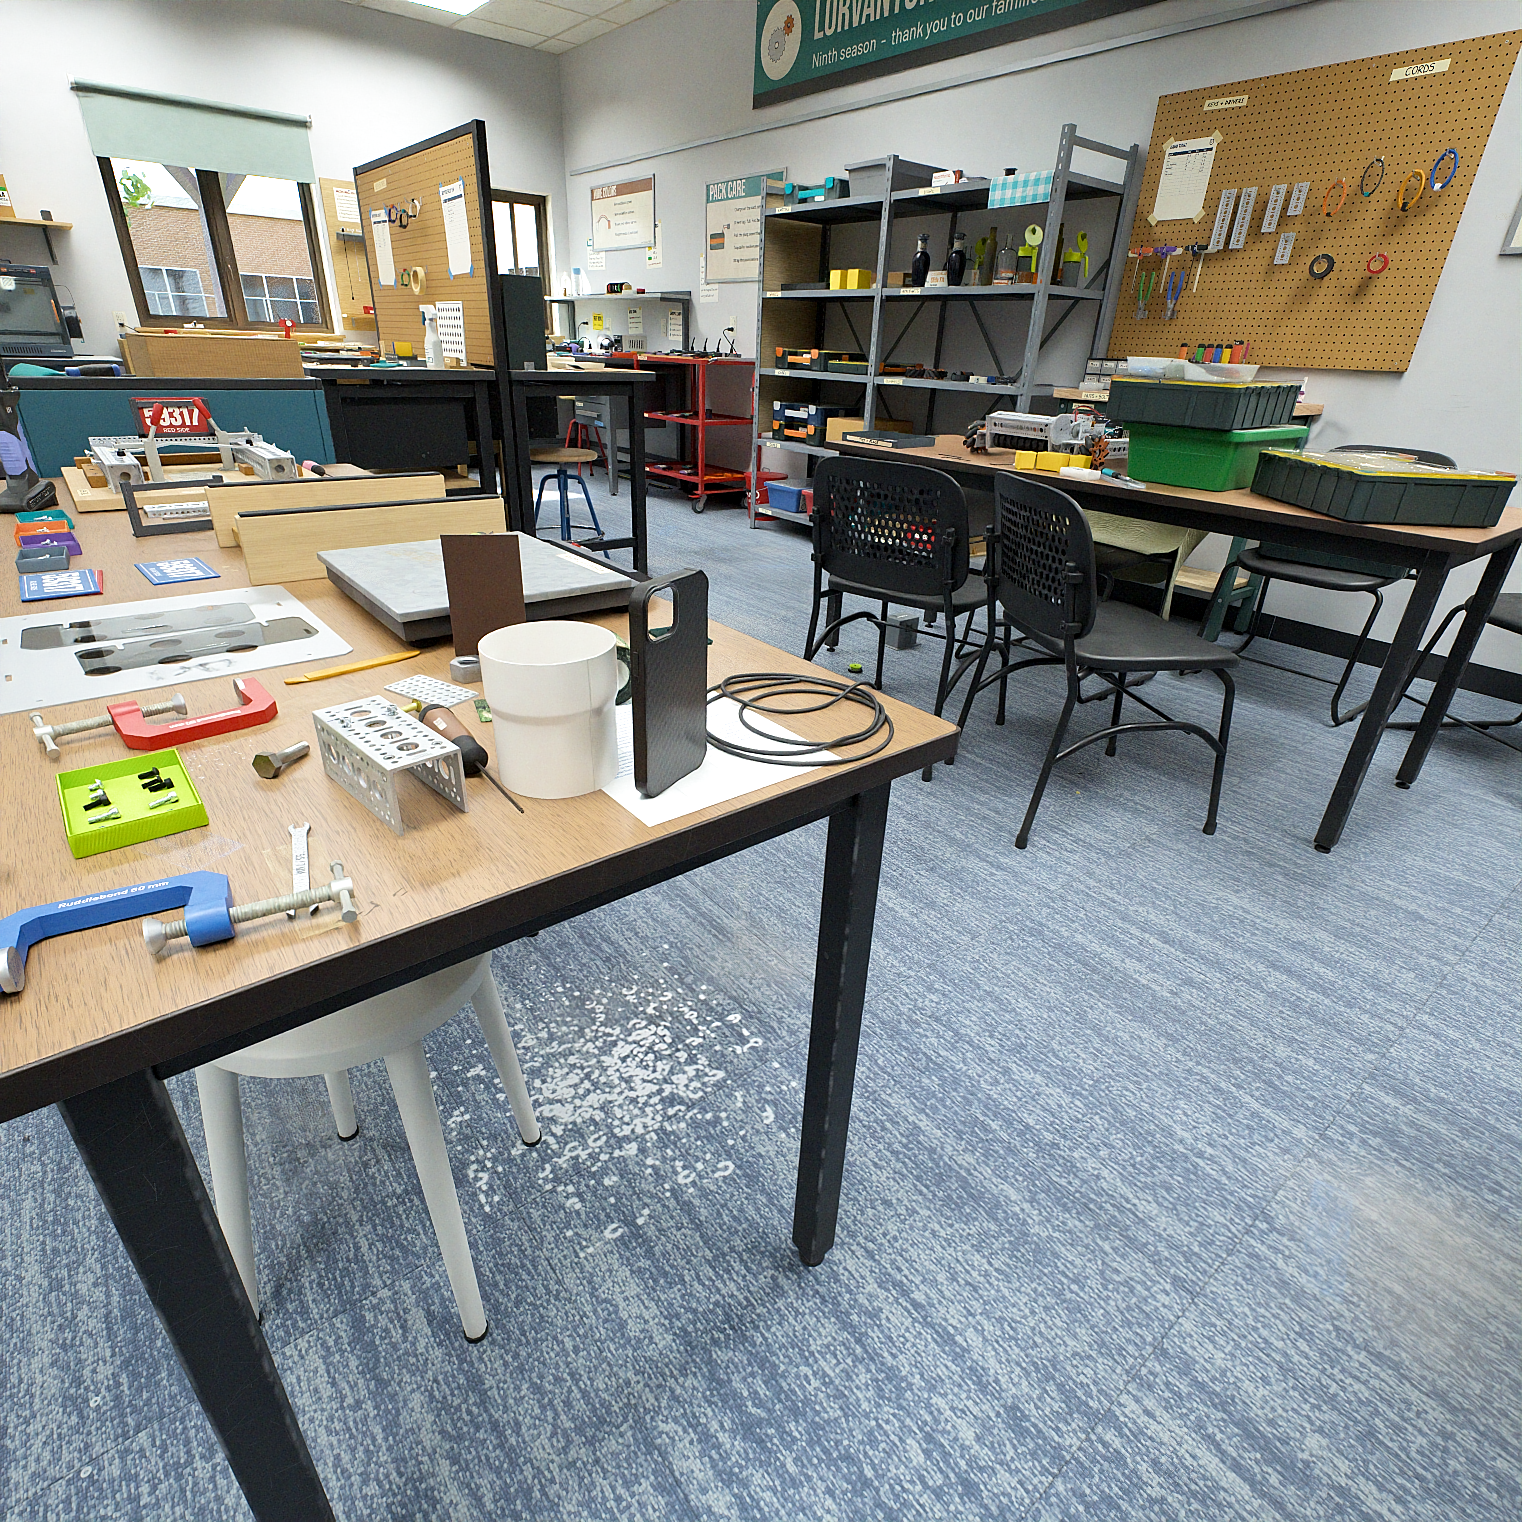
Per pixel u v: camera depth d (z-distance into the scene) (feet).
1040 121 12.107
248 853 1.680
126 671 2.501
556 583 3.015
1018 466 7.649
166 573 3.470
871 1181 3.807
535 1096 4.159
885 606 8.718
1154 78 10.852
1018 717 8.715
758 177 16.580
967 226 13.408
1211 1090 4.354
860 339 15.665
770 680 2.648
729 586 12.946
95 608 3.028
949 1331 3.237
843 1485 2.787
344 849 1.706
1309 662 10.674
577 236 22.085
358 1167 3.775
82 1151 1.406
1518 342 8.866
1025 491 5.841
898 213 14.252
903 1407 2.999
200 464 5.717
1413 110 8.980
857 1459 2.854
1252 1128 4.148
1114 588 13.037
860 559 7.070
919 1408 2.998
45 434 5.485
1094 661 5.888
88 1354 3.056
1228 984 5.100
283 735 2.167
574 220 22.003
